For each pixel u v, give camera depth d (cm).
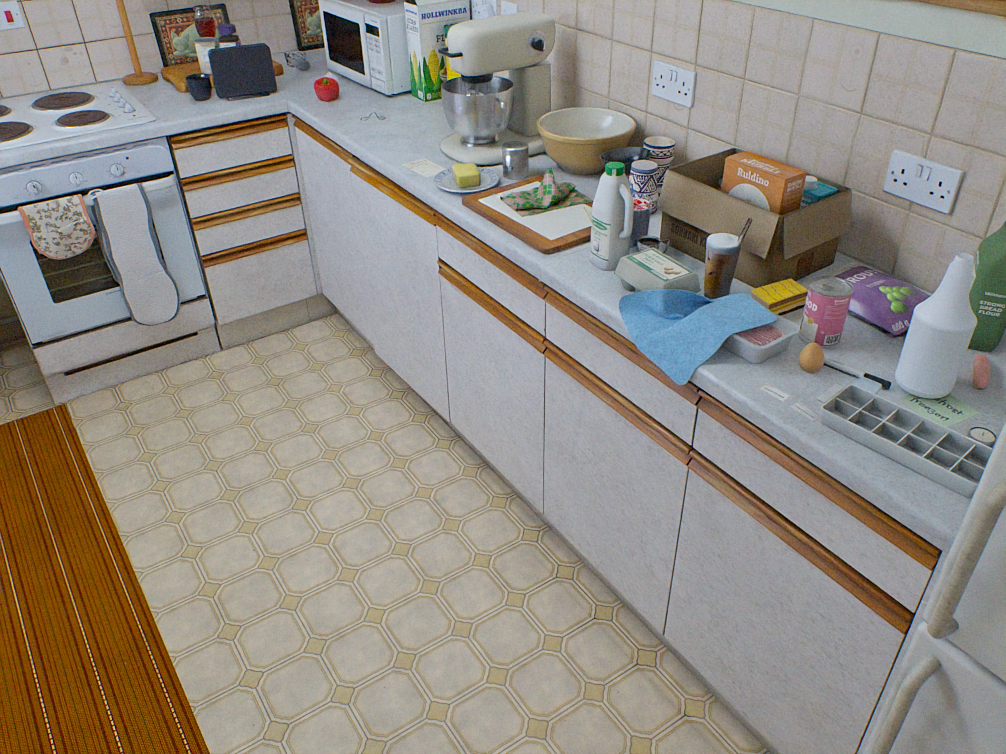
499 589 220.2
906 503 117.1
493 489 252.1
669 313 157.6
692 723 187.6
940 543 113.9
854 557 130.9
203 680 198.9
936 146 154.5
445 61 271.7
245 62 276.3
